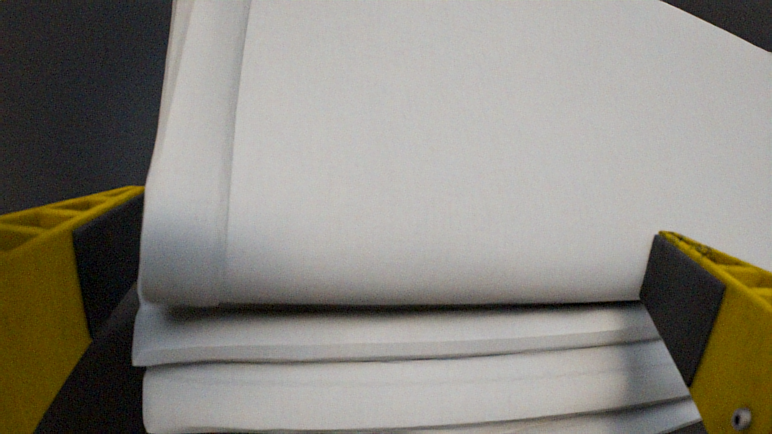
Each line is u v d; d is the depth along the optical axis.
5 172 0.149
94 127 0.158
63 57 0.163
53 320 0.072
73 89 0.160
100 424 0.134
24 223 0.080
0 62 0.159
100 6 0.171
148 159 0.158
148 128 0.161
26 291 0.065
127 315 0.144
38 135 0.154
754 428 0.062
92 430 0.133
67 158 0.154
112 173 0.155
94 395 0.136
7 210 0.146
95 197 0.094
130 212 0.097
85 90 0.161
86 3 0.170
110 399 0.136
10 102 0.155
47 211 0.083
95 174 0.154
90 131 0.157
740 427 0.064
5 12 0.165
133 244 0.099
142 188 0.104
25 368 0.064
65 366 0.075
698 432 0.159
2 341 0.058
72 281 0.078
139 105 0.162
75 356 0.079
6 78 0.157
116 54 0.166
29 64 0.160
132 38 0.169
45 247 0.069
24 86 0.158
